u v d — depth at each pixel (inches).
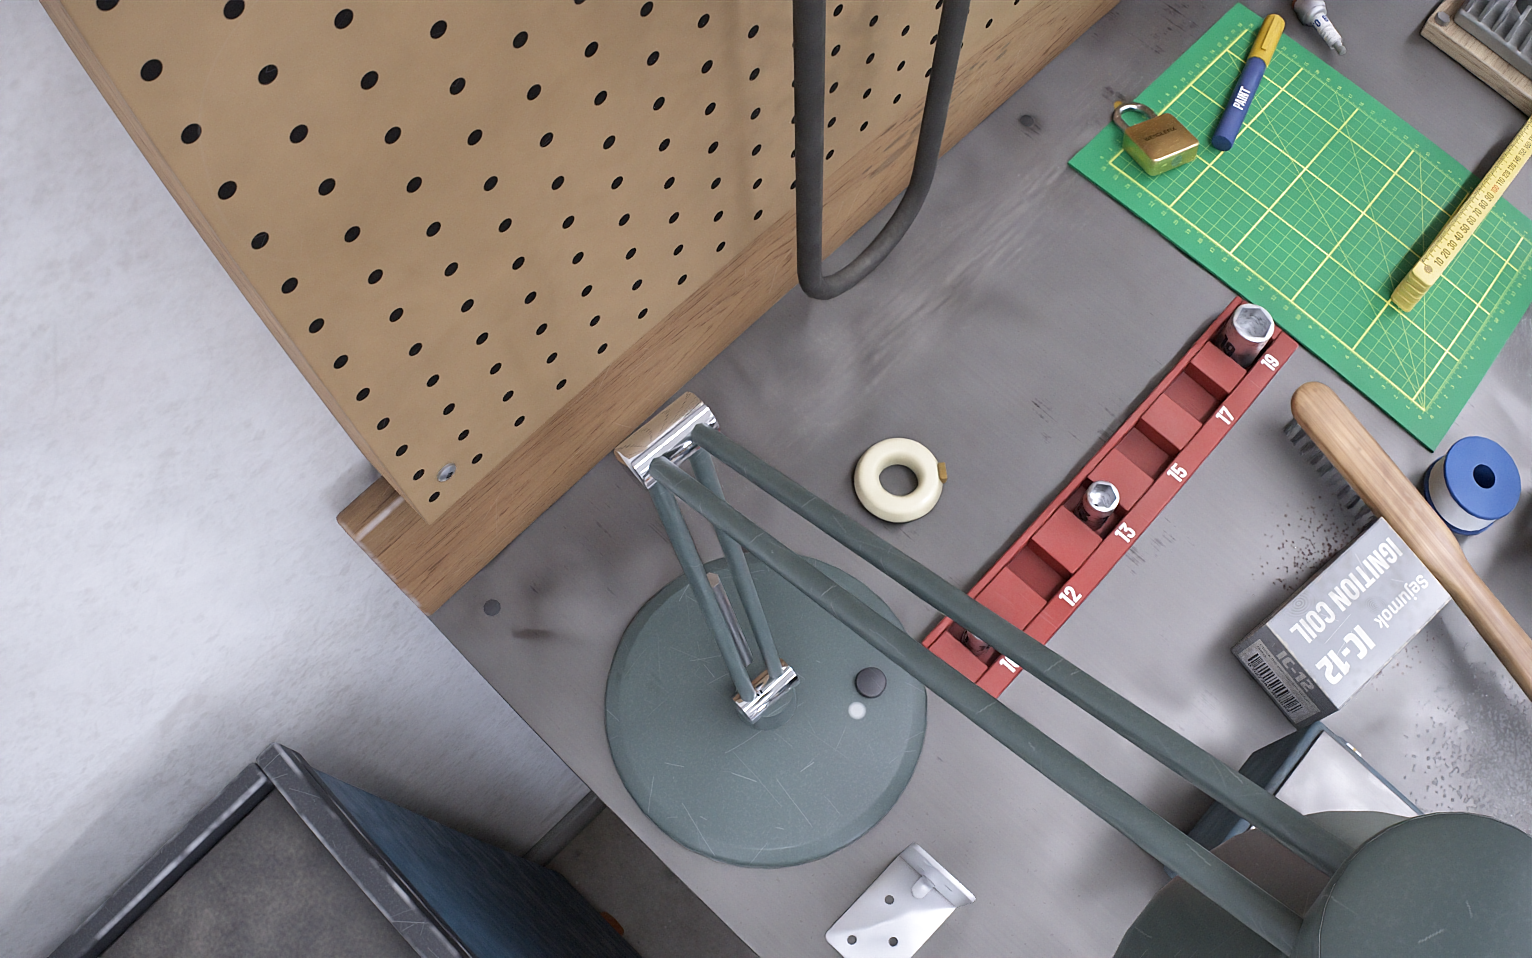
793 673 23.29
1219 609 25.87
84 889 24.07
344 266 14.66
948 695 11.08
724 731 24.12
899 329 28.66
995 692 24.44
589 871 57.39
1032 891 23.58
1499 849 7.21
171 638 20.80
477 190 15.72
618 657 24.97
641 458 15.28
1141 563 26.32
